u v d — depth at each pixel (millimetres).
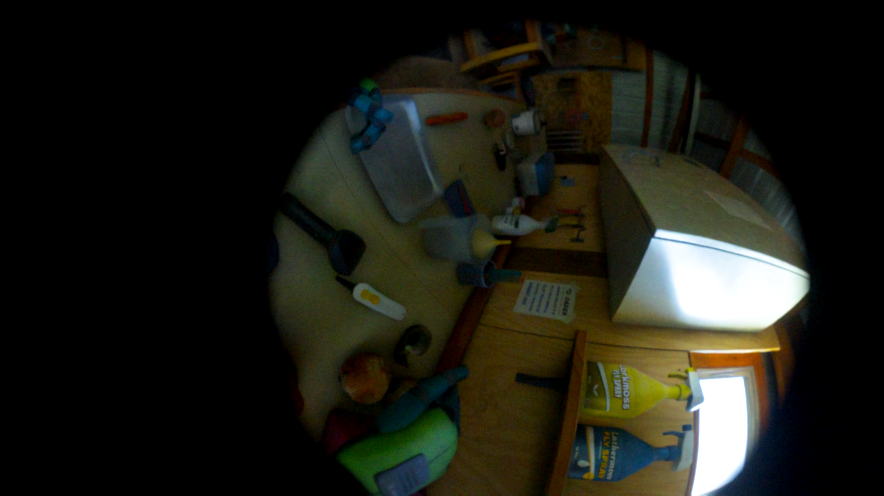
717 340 360
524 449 295
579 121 1591
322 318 150
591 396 243
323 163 103
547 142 2000
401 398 95
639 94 1170
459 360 432
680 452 178
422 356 374
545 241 740
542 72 1220
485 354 454
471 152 446
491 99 447
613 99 1338
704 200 279
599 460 198
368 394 185
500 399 374
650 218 238
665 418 283
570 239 729
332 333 166
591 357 413
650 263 269
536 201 1031
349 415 155
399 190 259
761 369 325
